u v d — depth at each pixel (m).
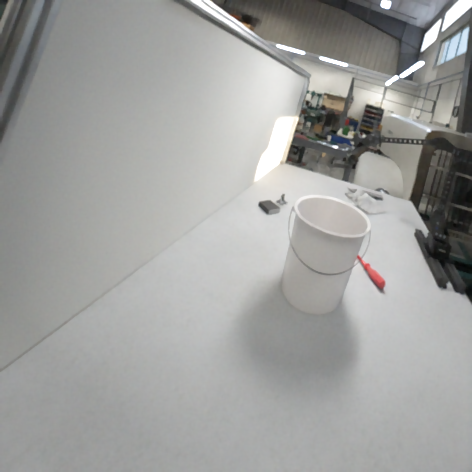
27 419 0.414
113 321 0.593
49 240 0.480
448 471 0.500
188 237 0.944
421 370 0.691
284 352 0.634
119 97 0.537
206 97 0.845
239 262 0.893
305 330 0.709
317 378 0.597
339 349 0.683
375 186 2.863
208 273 0.807
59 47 0.410
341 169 5.760
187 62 0.709
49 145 0.435
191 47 0.708
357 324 0.778
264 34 14.651
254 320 0.695
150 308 0.647
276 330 0.685
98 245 0.591
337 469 0.459
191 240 0.932
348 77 12.272
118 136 0.561
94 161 0.523
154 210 0.749
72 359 0.504
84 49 0.446
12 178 0.398
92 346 0.535
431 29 12.803
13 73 0.343
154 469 0.401
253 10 14.768
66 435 0.409
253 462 0.438
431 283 1.093
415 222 1.722
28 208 0.431
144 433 0.435
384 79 12.231
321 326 0.736
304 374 0.598
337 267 0.772
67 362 0.498
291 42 14.591
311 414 0.527
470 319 0.942
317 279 0.762
